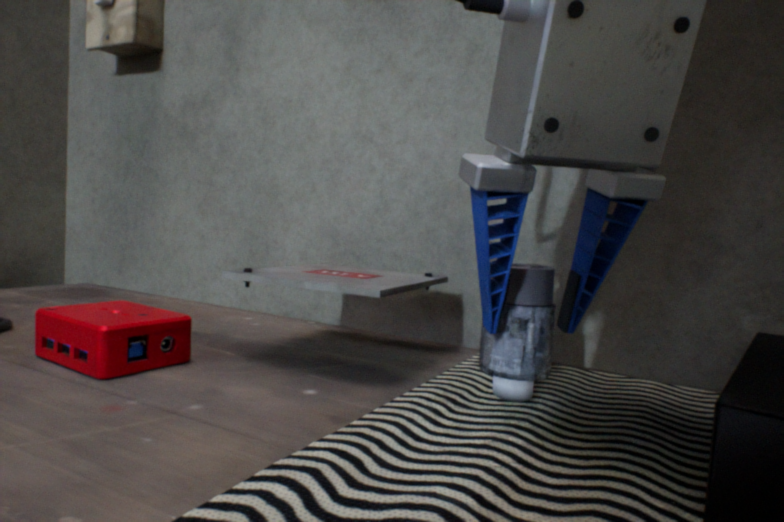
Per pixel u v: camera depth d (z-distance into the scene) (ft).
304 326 1.500
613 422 0.868
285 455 0.690
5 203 1.970
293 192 1.629
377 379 1.042
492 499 0.600
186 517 0.531
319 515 0.548
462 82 1.369
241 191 1.725
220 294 1.781
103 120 2.038
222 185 1.763
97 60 2.044
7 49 1.935
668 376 1.169
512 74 0.759
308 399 0.905
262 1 1.664
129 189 1.979
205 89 1.787
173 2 1.845
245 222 1.721
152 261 1.932
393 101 1.462
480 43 1.344
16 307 1.529
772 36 1.066
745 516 0.509
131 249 1.983
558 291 1.272
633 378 1.143
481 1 0.700
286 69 1.628
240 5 1.705
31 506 0.542
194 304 1.745
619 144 0.751
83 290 1.894
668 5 0.693
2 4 1.910
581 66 0.699
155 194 1.914
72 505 0.548
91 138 2.074
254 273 1.121
